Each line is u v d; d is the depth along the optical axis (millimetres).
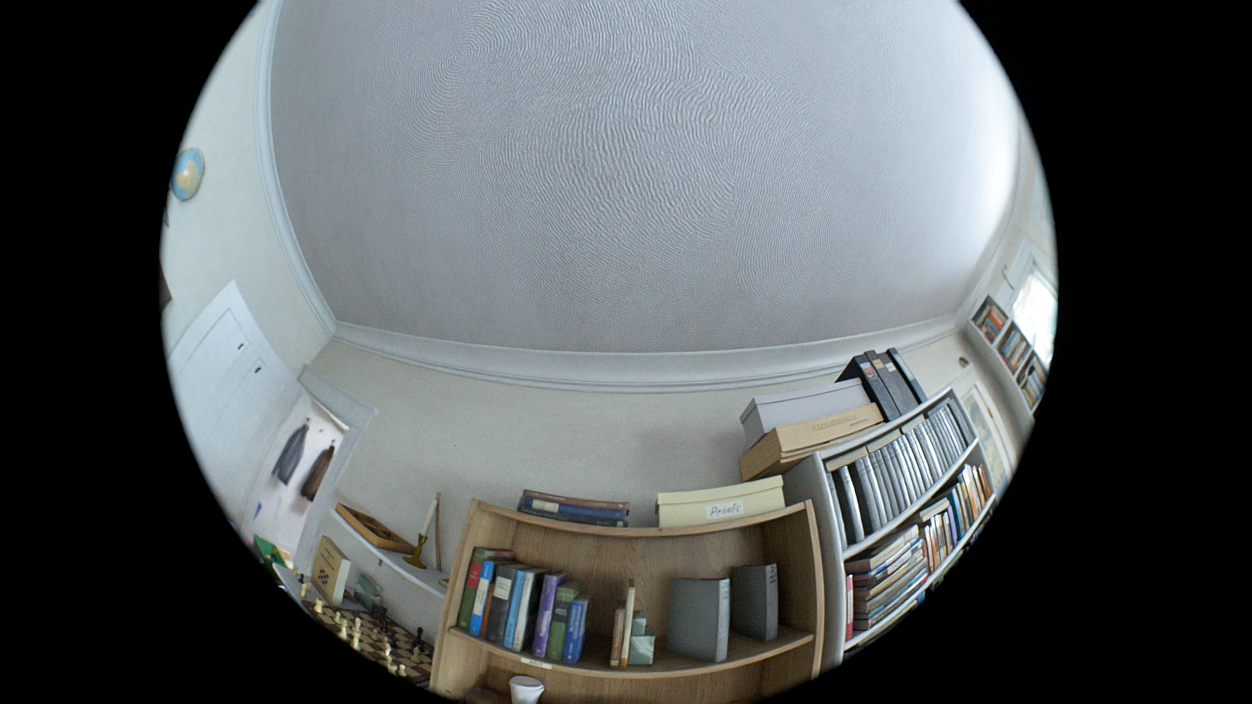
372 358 1146
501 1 370
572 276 848
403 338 1172
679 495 432
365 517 348
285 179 630
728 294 833
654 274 817
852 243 659
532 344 1058
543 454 773
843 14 230
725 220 694
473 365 1110
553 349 1061
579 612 197
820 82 409
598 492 649
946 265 573
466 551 283
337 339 1256
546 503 444
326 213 767
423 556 344
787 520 340
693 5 365
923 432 270
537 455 769
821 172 560
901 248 616
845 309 818
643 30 428
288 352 810
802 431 464
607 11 401
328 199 723
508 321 996
